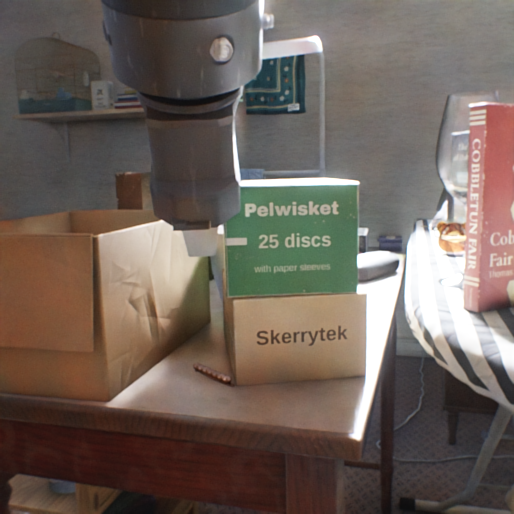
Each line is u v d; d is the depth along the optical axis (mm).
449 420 1842
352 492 1600
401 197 2633
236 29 289
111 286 496
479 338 470
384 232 2682
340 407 477
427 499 1559
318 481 463
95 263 476
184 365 587
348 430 435
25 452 561
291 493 472
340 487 479
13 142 3165
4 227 650
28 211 3215
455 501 1372
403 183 2620
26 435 557
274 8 2648
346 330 533
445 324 520
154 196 339
